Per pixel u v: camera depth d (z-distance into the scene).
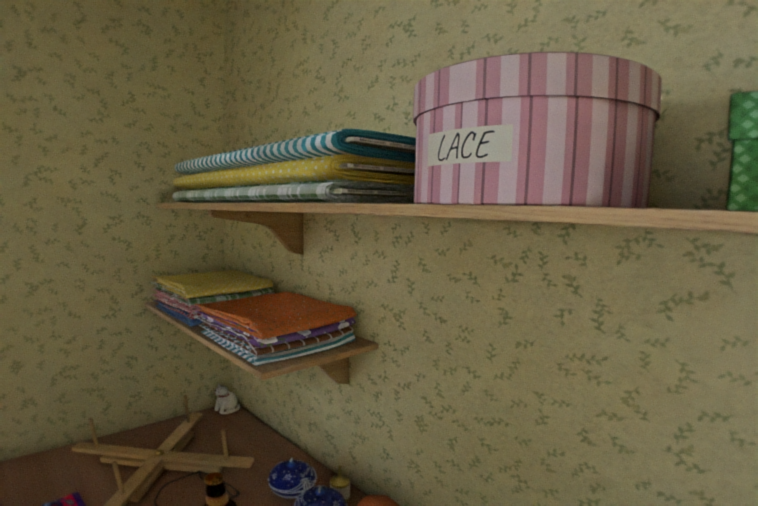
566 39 0.517
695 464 0.460
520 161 0.341
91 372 1.095
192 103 1.165
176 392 1.264
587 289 0.542
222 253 1.303
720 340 0.438
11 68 0.868
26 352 0.984
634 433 0.511
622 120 0.333
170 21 1.078
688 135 0.439
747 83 0.391
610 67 0.317
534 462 0.619
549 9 0.525
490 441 0.674
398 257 0.779
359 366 0.895
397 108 0.739
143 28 1.038
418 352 0.769
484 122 0.349
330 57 0.853
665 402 0.483
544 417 0.602
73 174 1.002
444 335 0.722
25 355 0.983
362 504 0.797
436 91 0.377
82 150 1.005
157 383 1.222
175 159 1.164
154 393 1.219
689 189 0.446
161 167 1.142
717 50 0.404
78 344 1.065
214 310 0.803
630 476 0.516
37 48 0.893
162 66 1.092
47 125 0.943
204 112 1.193
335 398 0.972
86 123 1.000
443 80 0.368
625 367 0.515
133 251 1.129
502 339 0.641
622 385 0.519
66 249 1.018
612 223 0.281
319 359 0.747
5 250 0.929
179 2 1.081
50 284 1.004
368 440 0.903
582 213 0.295
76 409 1.077
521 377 0.624
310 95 0.914
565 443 0.581
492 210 0.346
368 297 0.849
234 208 0.674
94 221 1.053
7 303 0.945
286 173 0.601
